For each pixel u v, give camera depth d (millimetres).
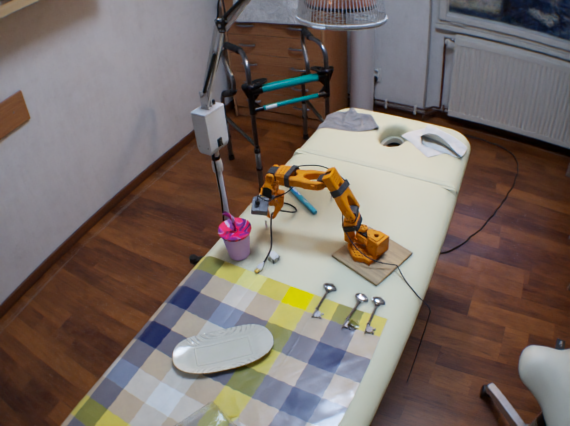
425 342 1707
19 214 1921
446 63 2816
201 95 1472
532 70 2394
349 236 1196
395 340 1002
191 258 2028
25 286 2032
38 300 1999
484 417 1408
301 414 866
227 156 2859
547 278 1878
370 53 2716
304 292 1123
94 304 1972
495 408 1428
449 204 1367
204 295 1136
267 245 1264
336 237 1269
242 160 2809
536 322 1699
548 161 2624
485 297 1845
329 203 1387
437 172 1478
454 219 2256
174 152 2920
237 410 881
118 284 2065
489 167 2598
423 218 1304
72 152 2146
